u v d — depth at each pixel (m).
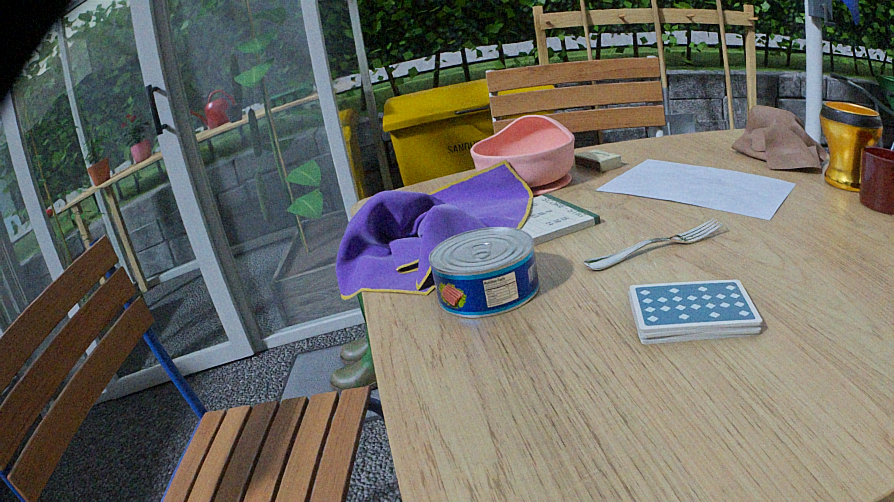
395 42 2.748
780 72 3.111
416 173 2.427
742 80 2.985
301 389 1.680
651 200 0.602
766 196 0.593
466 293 0.427
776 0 2.774
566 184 0.663
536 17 2.431
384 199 0.532
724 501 0.280
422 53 2.828
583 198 0.623
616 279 0.465
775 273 0.454
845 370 0.348
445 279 0.427
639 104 3.012
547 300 0.449
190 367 1.842
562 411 0.346
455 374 0.387
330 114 1.477
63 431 0.543
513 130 0.690
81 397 0.589
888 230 0.518
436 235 0.489
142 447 1.572
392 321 0.453
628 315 0.421
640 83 1.221
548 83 1.207
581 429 0.332
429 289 0.485
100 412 1.784
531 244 0.445
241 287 1.763
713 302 0.402
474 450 0.328
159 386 1.854
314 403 0.863
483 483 0.308
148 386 1.833
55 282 0.551
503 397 0.362
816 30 2.381
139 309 0.746
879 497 0.266
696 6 2.872
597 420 0.337
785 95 3.083
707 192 0.608
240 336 1.828
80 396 0.587
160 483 1.427
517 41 2.863
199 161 1.442
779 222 0.537
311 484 0.734
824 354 0.363
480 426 0.344
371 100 2.508
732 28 3.022
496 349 0.404
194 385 1.816
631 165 0.711
